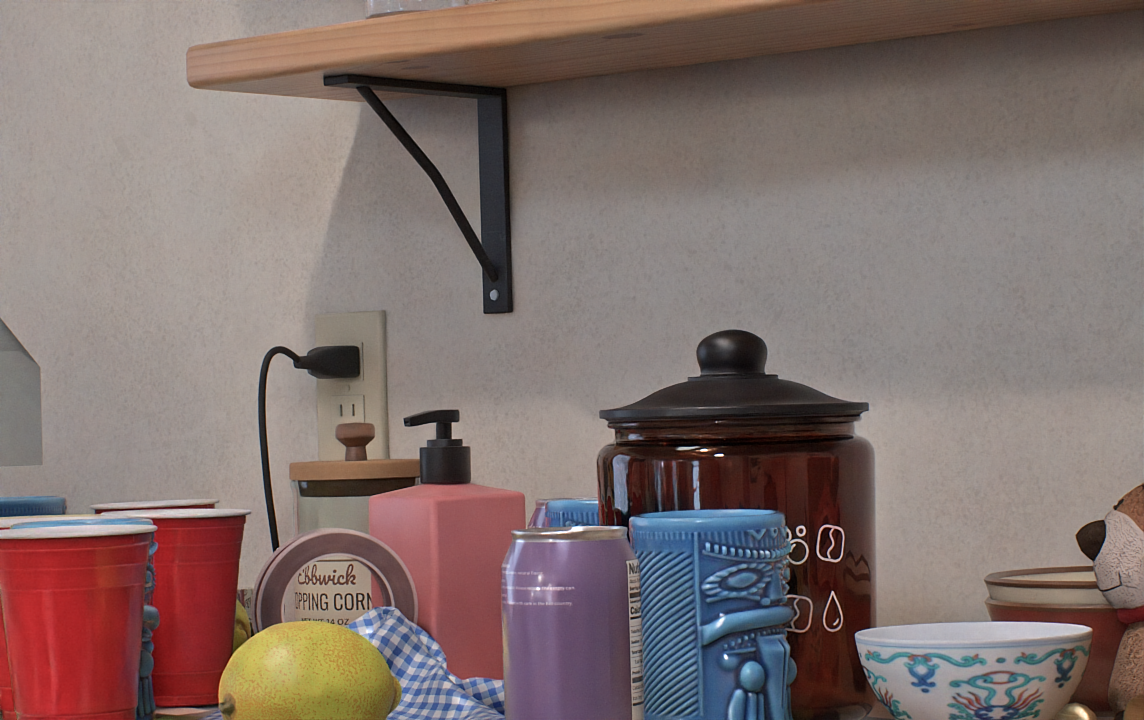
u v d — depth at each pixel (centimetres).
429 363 221.5
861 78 196.5
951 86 192.0
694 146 205.4
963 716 150.5
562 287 213.2
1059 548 187.0
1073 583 166.2
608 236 210.4
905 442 194.4
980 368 190.7
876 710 176.7
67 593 162.9
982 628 160.6
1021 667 149.4
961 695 149.8
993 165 190.0
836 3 174.7
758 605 155.1
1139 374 183.3
